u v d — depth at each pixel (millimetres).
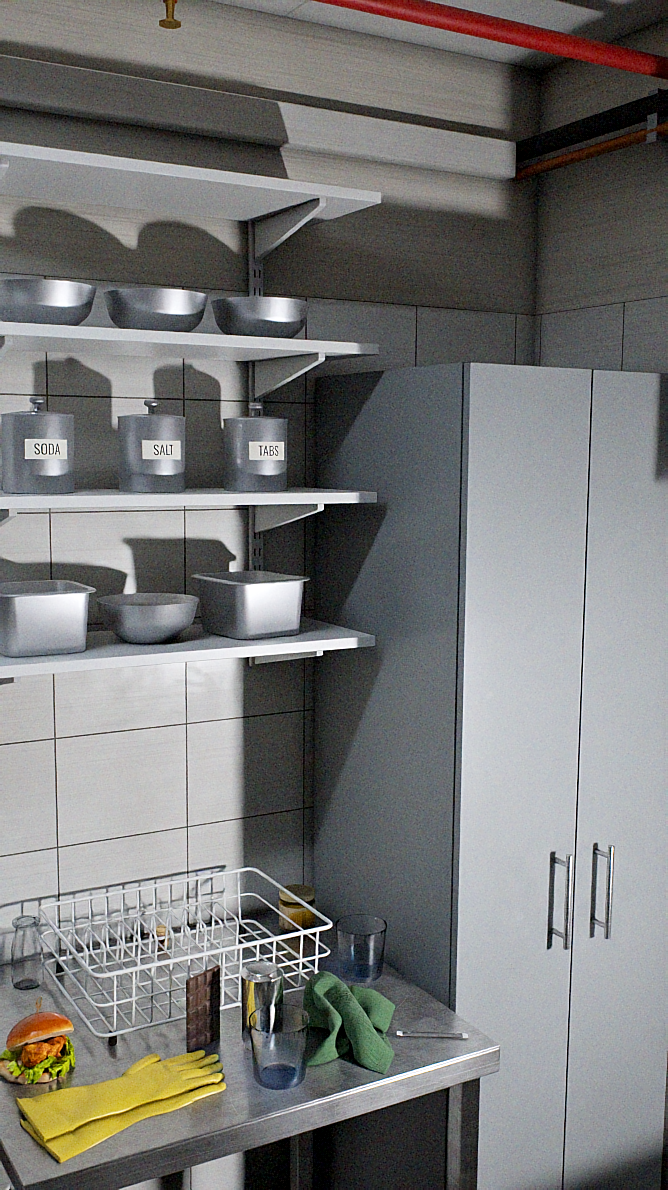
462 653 1891
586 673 2021
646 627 2078
